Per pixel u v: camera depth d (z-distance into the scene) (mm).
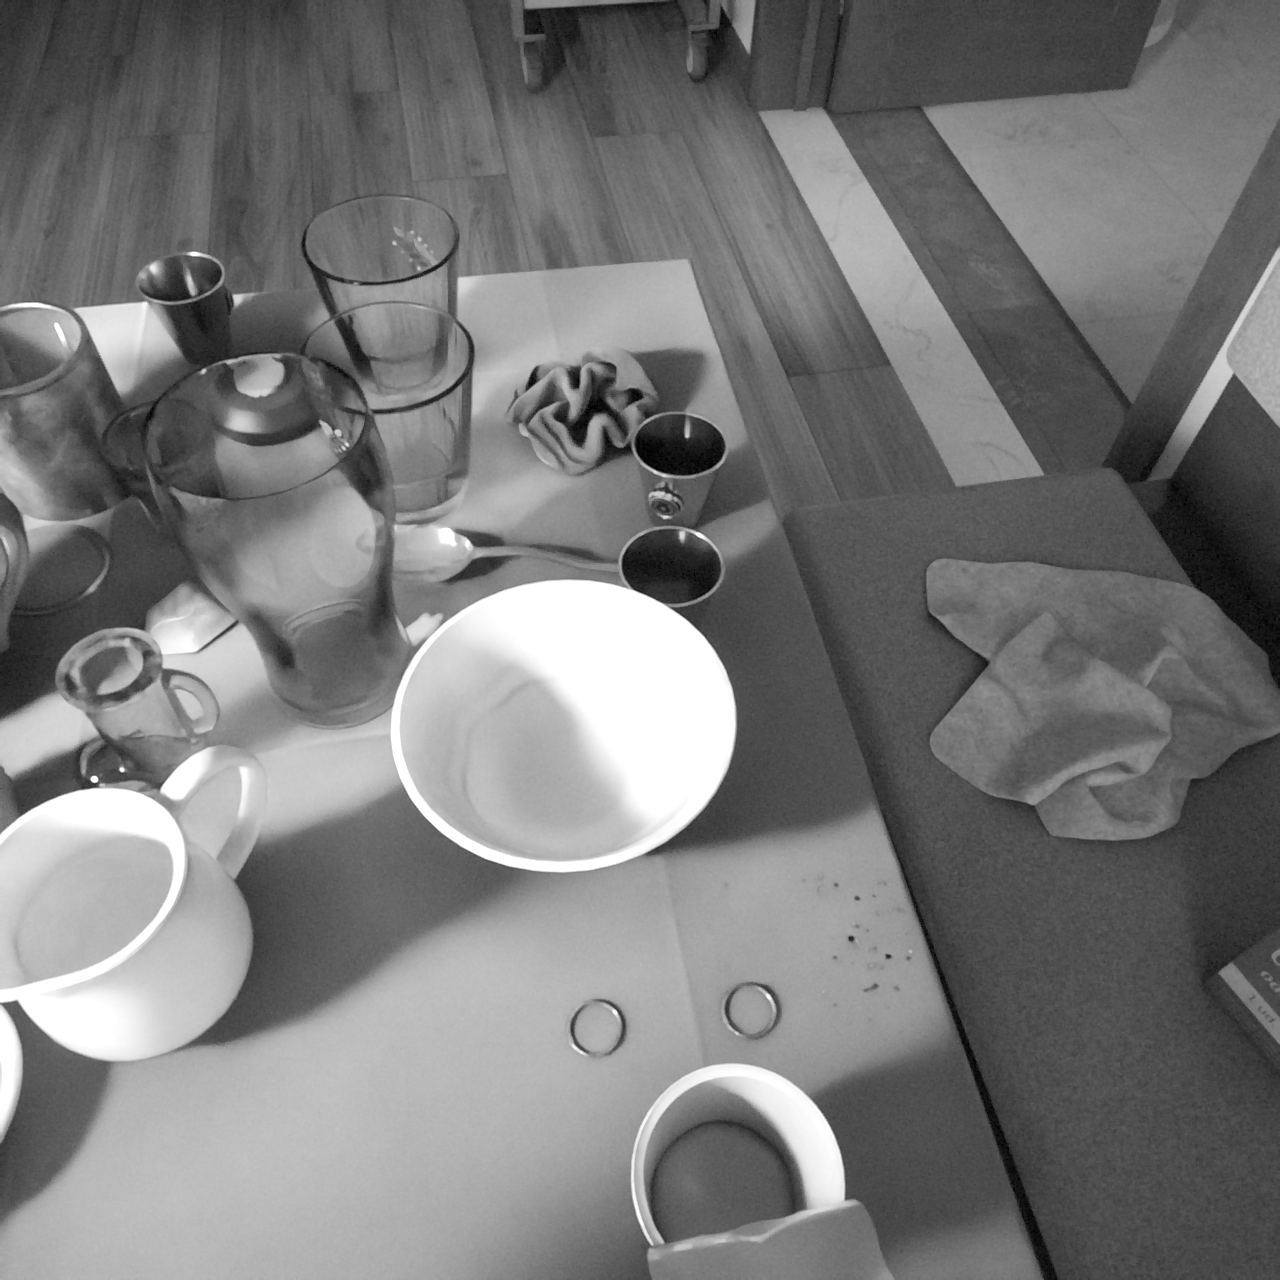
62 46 2448
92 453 554
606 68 2465
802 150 2273
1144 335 1924
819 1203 344
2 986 337
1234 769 843
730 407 649
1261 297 893
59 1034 369
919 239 2085
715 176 2200
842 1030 426
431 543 567
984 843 797
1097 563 970
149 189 2107
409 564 563
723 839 475
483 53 2491
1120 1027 718
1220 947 754
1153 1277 630
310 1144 395
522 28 2257
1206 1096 693
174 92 2338
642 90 2408
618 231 2070
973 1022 731
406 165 2189
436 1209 384
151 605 544
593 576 565
